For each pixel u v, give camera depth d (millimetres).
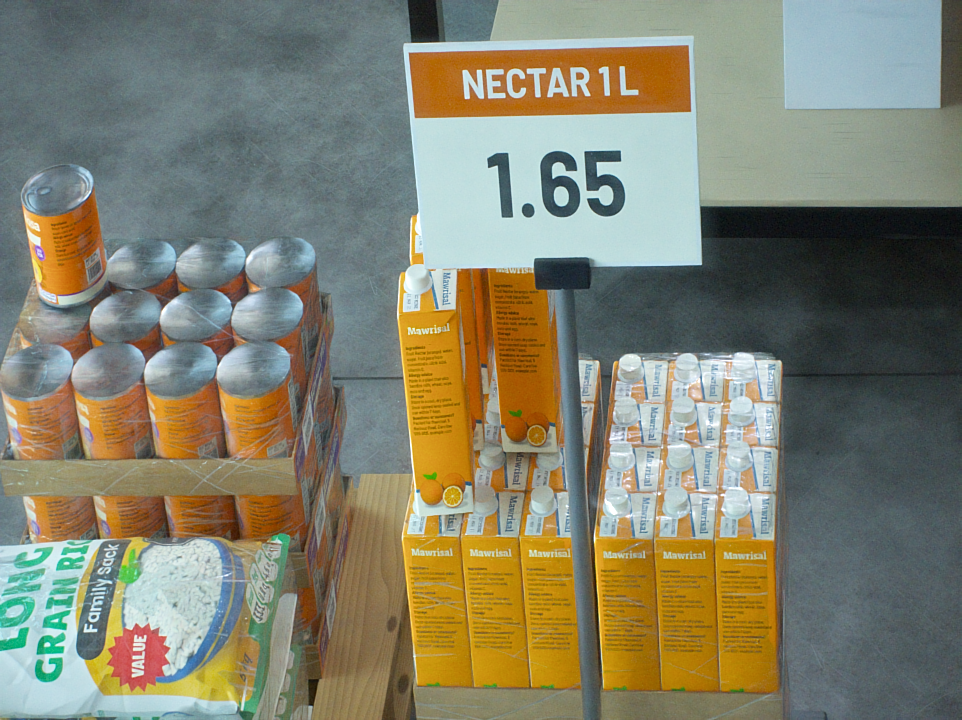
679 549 2938
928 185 4053
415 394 2902
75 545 3298
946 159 4097
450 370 2886
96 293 3543
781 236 4099
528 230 2704
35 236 3494
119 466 3430
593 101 2624
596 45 2595
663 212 2674
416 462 2943
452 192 2694
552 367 2982
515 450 3041
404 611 3662
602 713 3058
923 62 4164
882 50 4166
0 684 3172
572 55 2603
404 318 2854
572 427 2802
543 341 2964
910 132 4160
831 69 4195
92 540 3308
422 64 2629
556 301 2735
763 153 4161
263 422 3377
